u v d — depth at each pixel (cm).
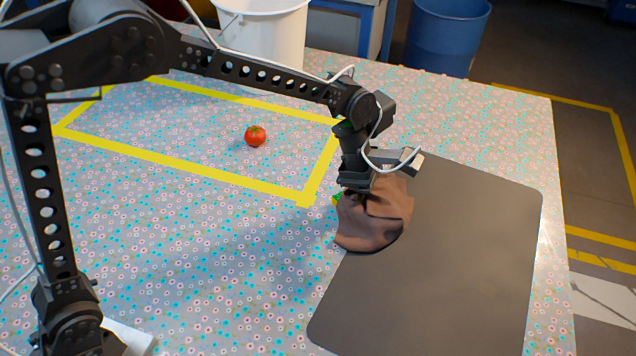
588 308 157.0
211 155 100.0
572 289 162.6
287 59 111.2
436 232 86.6
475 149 105.8
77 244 80.7
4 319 69.4
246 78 49.0
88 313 52.5
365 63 132.8
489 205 92.5
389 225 81.9
